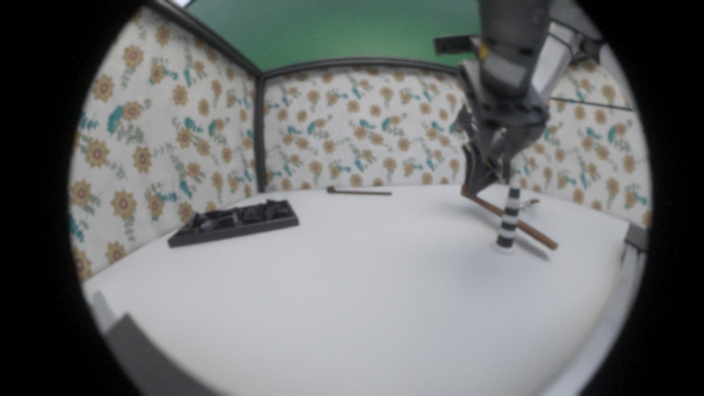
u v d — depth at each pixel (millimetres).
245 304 117
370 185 800
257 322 101
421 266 181
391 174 790
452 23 611
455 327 93
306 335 97
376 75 674
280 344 85
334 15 621
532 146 546
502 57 68
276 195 678
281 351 79
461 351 71
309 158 763
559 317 52
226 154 509
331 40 675
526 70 63
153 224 199
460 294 126
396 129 738
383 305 129
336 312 122
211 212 335
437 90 686
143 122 143
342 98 697
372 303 132
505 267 145
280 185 795
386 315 117
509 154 156
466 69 123
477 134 134
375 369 71
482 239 221
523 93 85
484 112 112
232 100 487
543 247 155
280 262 196
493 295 112
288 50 680
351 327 107
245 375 53
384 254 214
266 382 53
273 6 560
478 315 97
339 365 74
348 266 191
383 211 402
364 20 636
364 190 696
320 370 69
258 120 664
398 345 88
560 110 319
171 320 64
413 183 794
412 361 73
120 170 103
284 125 720
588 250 95
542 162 502
